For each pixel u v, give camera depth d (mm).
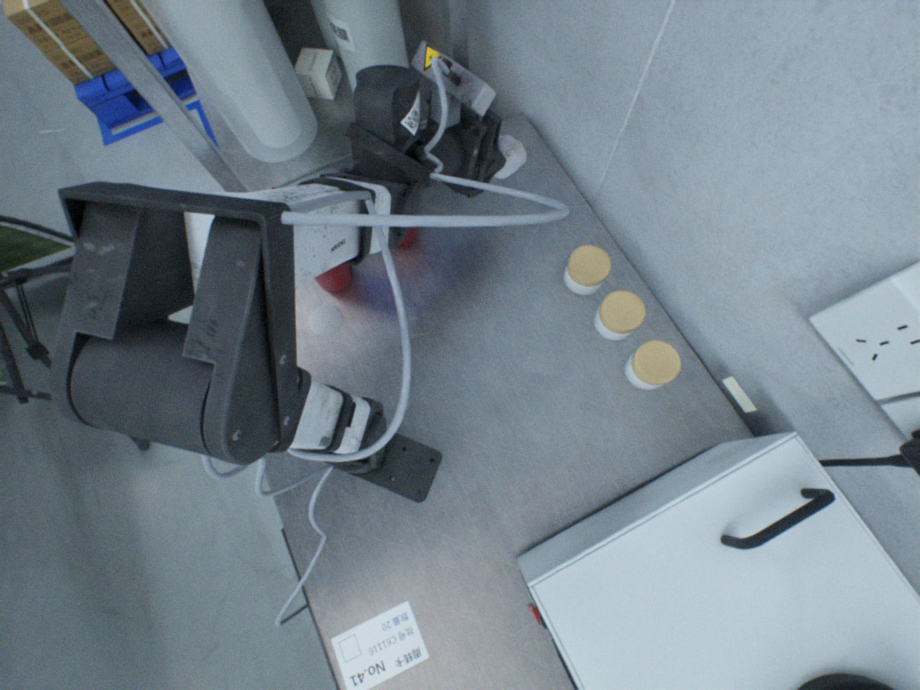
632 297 585
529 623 516
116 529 1288
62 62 1549
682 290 601
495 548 541
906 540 451
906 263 334
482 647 510
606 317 578
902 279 315
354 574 540
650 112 504
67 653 1196
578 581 393
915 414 345
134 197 184
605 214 692
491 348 619
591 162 662
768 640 373
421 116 838
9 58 1896
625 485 556
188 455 1344
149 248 206
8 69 1876
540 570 413
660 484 504
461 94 418
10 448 1376
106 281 198
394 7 700
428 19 999
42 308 1520
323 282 623
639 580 391
